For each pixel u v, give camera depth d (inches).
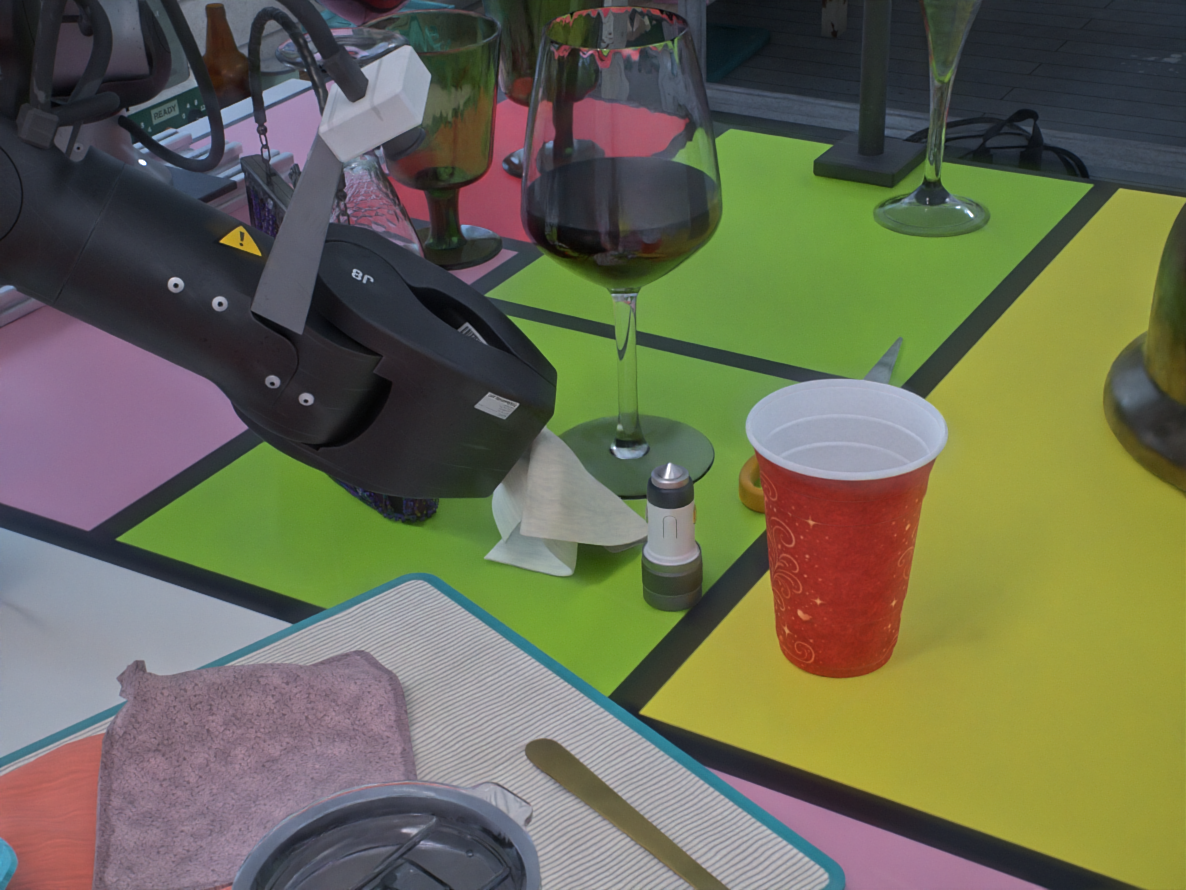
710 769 28.00
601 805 27.06
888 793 27.40
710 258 45.06
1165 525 33.63
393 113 25.50
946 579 32.31
